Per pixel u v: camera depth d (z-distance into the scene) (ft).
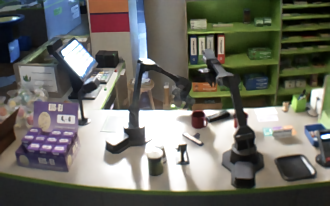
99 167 4.323
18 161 4.284
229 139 4.832
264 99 11.028
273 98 9.861
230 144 4.685
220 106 10.222
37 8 21.456
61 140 4.485
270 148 4.413
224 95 9.902
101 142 5.018
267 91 9.802
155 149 4.136
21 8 21.635
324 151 3.725
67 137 4.576
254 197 3.610
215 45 10.391
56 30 23.482
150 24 12.541
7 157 4.503
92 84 5.397
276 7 9.553
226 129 5.153
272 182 3.630
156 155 4.032
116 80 7.990
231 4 10.538
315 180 3.493
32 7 21.673
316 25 9.396
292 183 3.532
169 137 5.075
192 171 4.111
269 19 9.625
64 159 4.155
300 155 4.048
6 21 17.714
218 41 9.712
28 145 4.475
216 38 10.019
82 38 8.761
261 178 3.752
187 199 3.738
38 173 4.141
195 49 9.860
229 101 11.221
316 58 10.237
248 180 3.581
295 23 9.686
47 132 4.892
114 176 4.103
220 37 9.679
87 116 5.958
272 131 4.879
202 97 10.750
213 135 5.010
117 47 11.599
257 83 9.959
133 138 4.979
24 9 21.615
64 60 6.325
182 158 4.326
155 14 12.184
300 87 9.919
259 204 3.625
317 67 9.658
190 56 9.926
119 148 4.726
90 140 5.086
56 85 6.773
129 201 3.867
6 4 26.892
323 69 9.504
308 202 3.532
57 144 4.374
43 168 4.245
